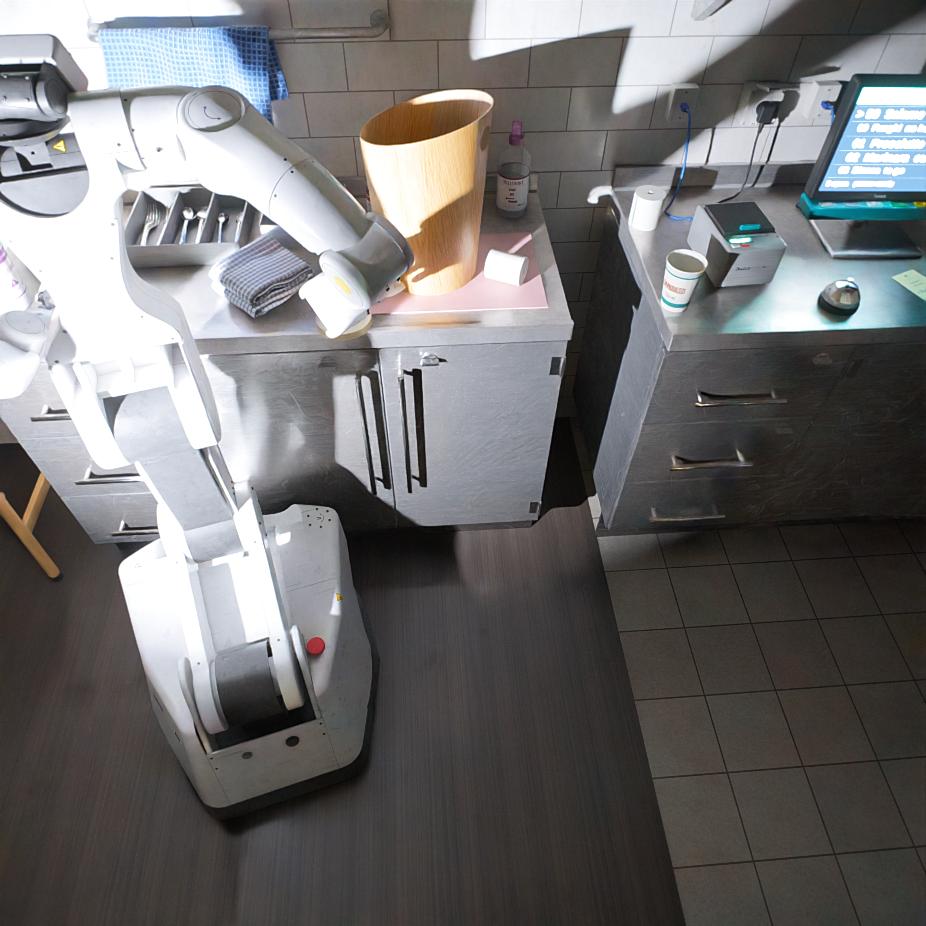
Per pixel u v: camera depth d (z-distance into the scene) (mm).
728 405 1570
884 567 2128
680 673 1907
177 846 1625
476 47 1536
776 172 1806
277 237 1607
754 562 2136
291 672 1426
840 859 1620
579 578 2094
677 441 1729
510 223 1705
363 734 1676
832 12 1530
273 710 1437
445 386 1592
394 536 2184
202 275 1559
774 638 1975
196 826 1653
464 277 1518
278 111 1613
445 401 1630
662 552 2156
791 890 1579
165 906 1548
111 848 1621
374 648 1841
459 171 1293
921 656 1944
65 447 1659
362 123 1649
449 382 1583
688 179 1804
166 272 1566
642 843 1639
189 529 1455
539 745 1781
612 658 1933
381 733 1797
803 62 1609
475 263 1542
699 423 1681
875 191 1573
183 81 1463
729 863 1614
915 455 1848
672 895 1571
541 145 1722
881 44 1589
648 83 1623
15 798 1687
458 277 1502
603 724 1816
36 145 858
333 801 1692
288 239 1612
